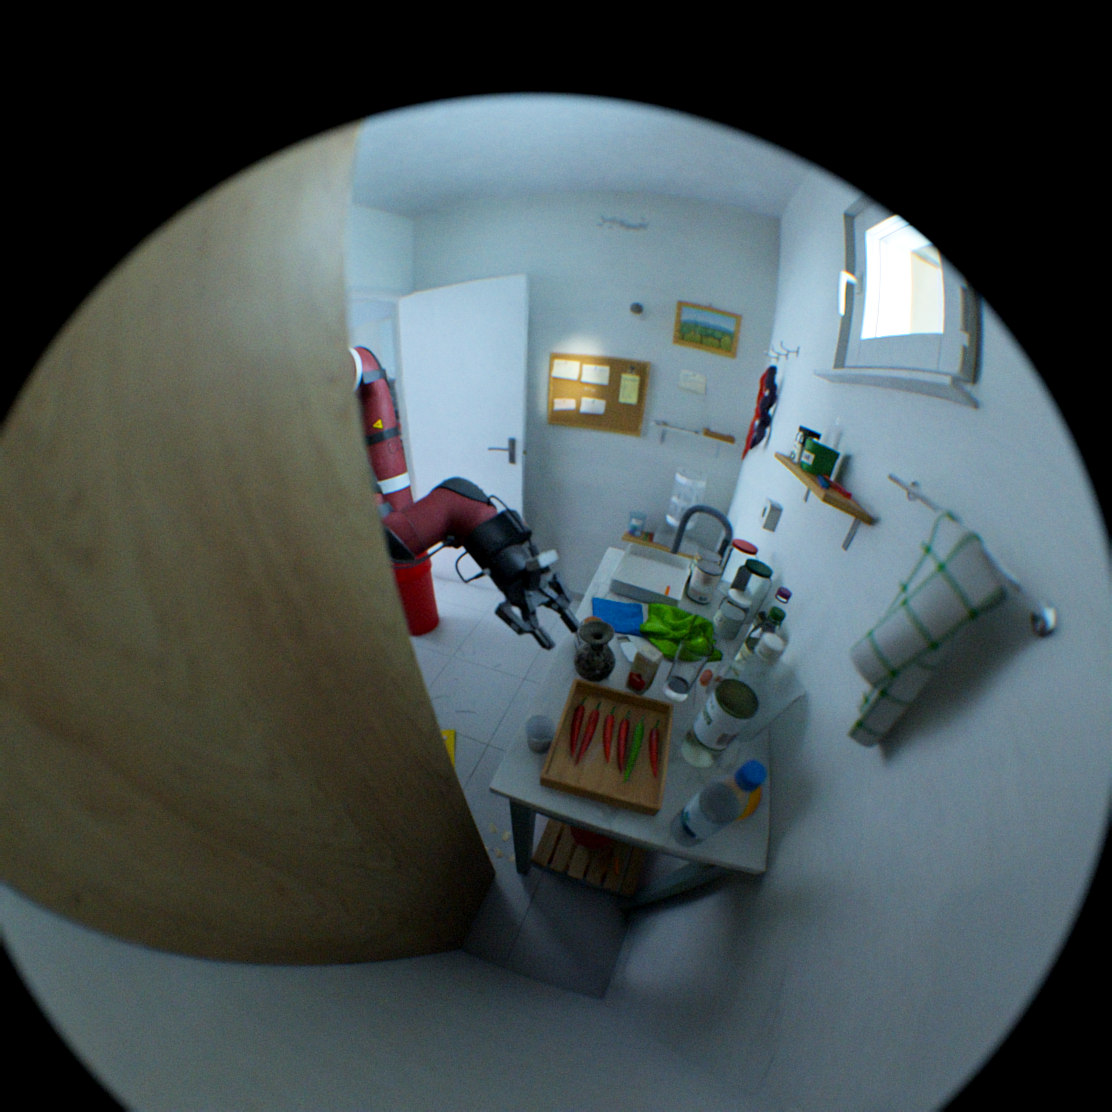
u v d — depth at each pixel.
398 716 0.341
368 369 0.456
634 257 0.749
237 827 0.169
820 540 0.554
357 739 0.285
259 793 0.187
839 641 0.448
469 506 0.519
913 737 0.240
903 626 0.211
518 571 0.527
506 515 0.515
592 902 1.182
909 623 0.203
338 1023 0.173
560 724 0.607
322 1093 0.077
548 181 0.402
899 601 0.237
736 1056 0.246
